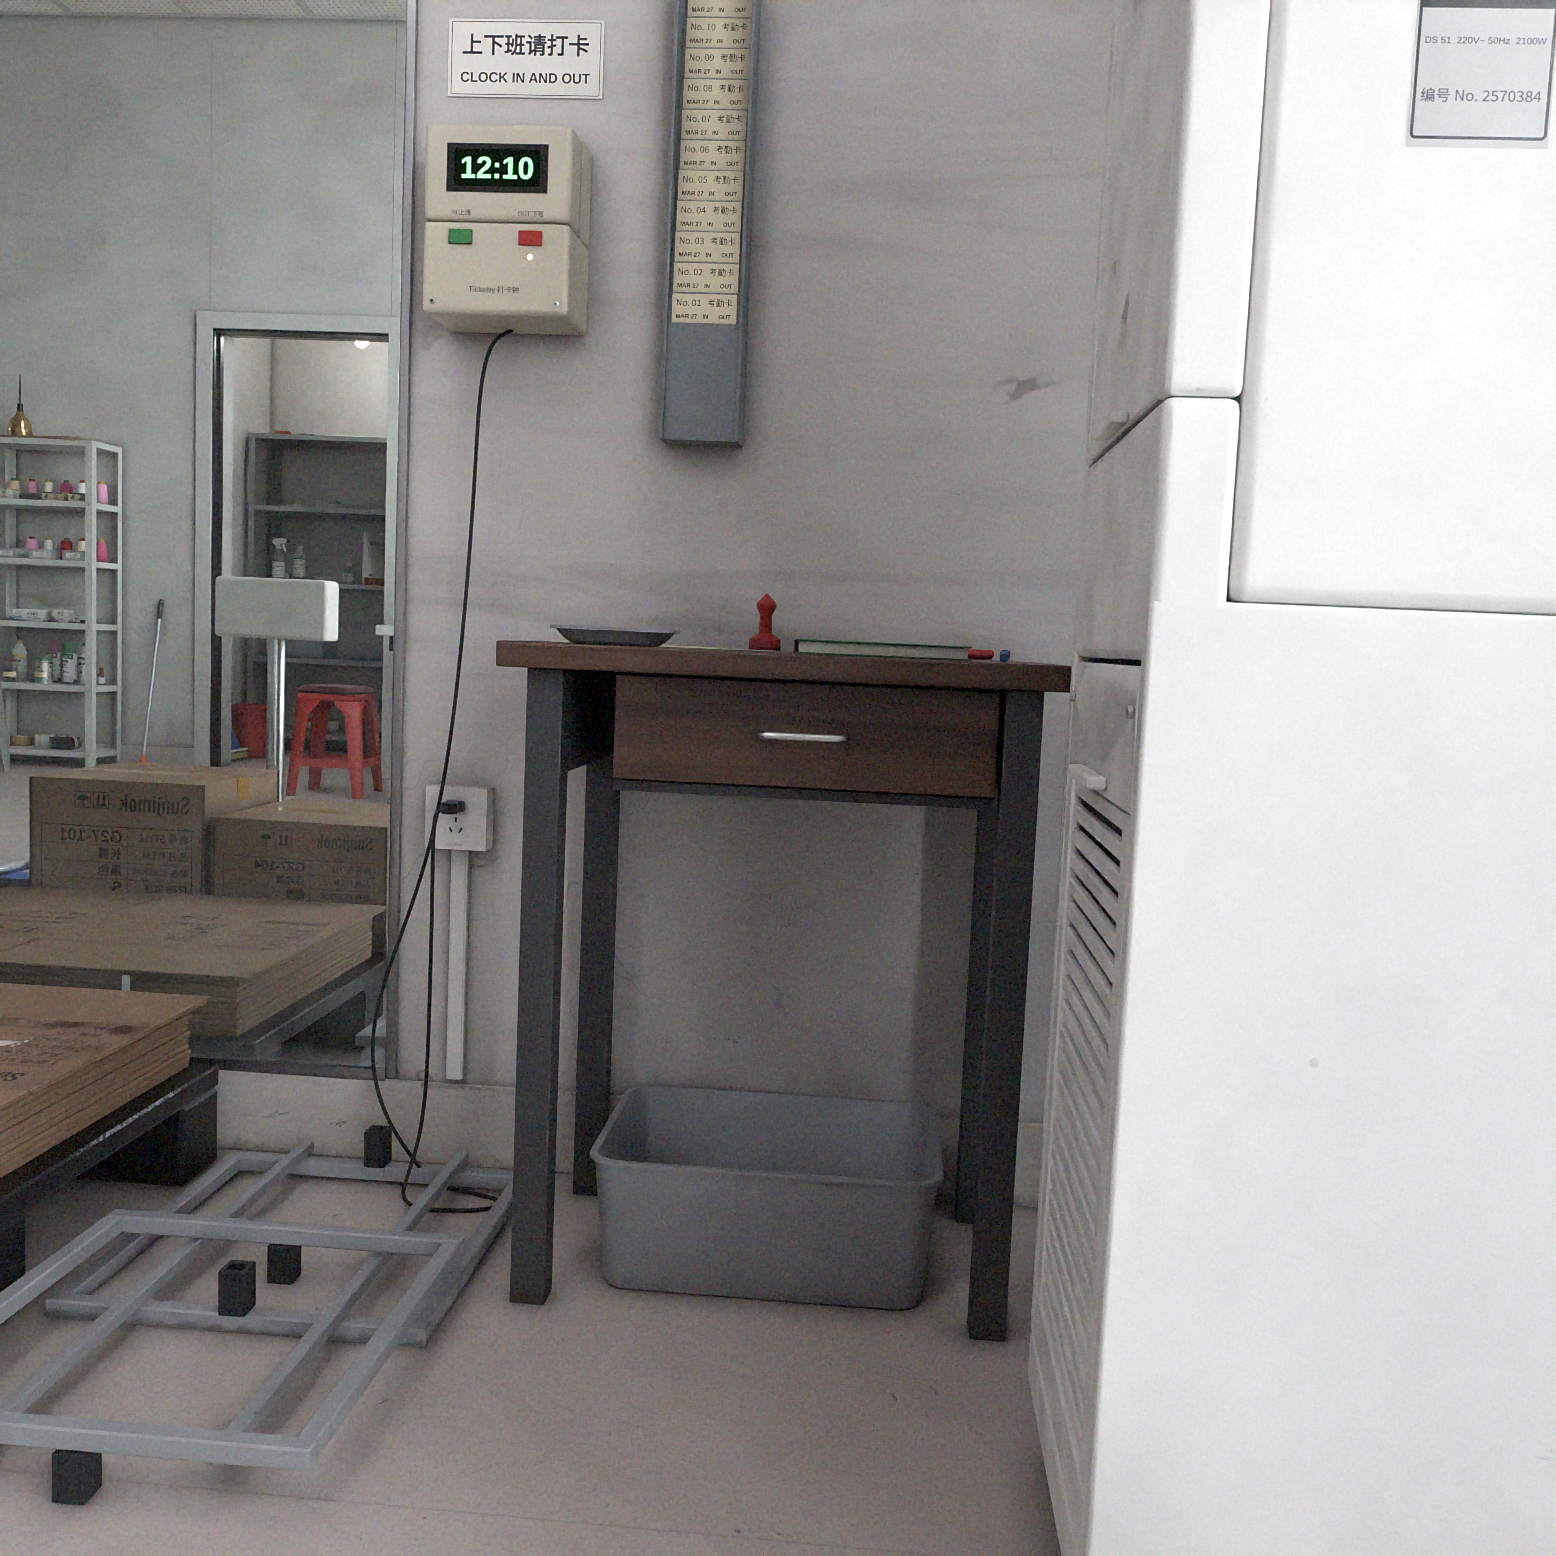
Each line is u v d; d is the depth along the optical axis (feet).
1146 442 3.138
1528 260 2.878
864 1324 5.223
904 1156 6.149
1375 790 2.991
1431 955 3.012
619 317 6.239
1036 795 4.956
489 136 5.827
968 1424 4.579
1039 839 6.293
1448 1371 3.085
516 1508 4.036
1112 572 3.533
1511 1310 3.063
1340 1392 3.107
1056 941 4.260
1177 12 3.043
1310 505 2.952
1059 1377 3.809
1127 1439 3.153
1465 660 2.955
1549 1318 3.058
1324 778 2.997
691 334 6.040
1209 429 2.955
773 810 6.373
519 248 5.857
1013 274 6.094
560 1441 4.380
